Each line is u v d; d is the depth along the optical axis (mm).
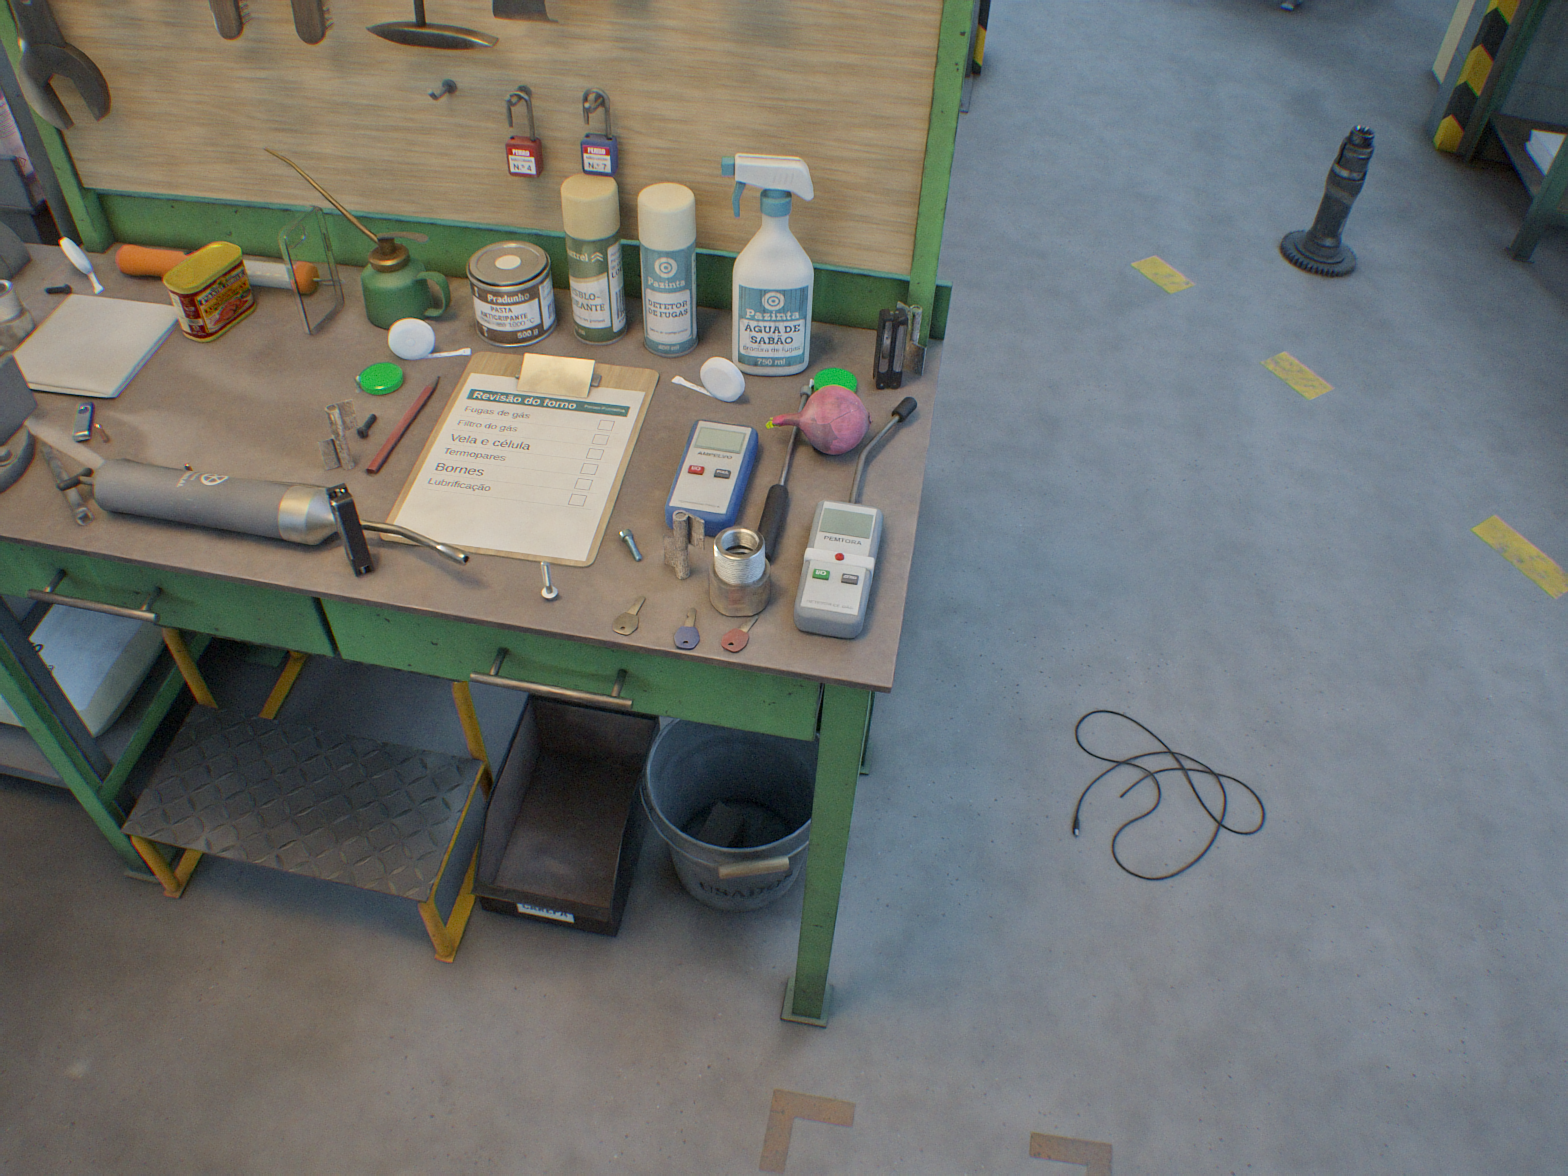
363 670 2203
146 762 2044
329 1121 1654
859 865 1978
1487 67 3605
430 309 1469
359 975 1807
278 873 1916
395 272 1419
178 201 1513
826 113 1262
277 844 1731
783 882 1876
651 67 1256
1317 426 2794
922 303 1410
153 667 2036
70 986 1760
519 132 1340
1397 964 1876
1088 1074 1749
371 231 1409
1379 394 2893
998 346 2938
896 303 1452
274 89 1344
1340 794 2098
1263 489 2634
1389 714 2223
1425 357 3014
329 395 1371
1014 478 2620
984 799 2072
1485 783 2121
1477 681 2285
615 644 1147
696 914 1907
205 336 1426
